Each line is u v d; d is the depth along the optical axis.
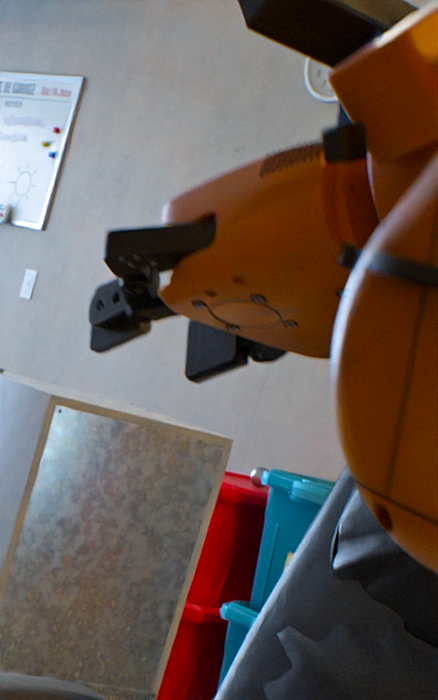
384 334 0.341
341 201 0.524
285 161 0.541
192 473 3.220
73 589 3.164
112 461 3.122
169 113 5.377
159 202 5.365
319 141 0.534
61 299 5.732
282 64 4.970
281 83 4.964
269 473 3.933
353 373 0.350
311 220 0.527
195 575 4.211
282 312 0.580
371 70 0.462
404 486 0.340
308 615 1.262
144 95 5.493
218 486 3.260
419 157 0.476
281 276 0.551
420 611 1.174
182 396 5.162
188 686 4.245
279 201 0.538
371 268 0.341
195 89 5.285
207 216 0.575
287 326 0.593
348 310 0.351
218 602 4.238
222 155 5.143
